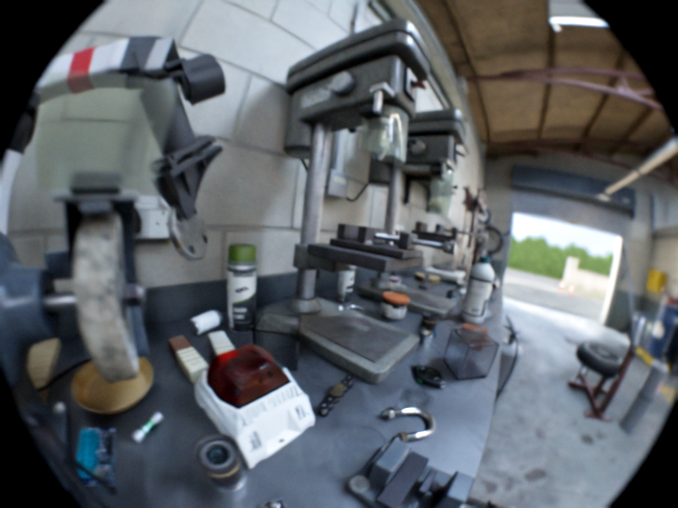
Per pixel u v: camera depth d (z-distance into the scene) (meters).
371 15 0.699
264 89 0.498
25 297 0.052
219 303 0.537
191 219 0.305
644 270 2.012
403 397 0.327
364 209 0.986
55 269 0.097
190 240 0.293
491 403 0.298
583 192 2.754
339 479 0.177
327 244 0.467
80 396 0.139
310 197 0.529
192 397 0.252
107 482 0.071
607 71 0.679
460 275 1.270
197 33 0.290
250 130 0.512
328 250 0.412
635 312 1.964
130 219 0.177
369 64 0.351
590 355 1.144
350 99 0.390
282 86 0.538
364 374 0.365
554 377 1.526
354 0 0.592
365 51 0.332
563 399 1.184
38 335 0.061
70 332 0.233
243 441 0.175
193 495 0.116
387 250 0.377
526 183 3.568
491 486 0.656
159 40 0.130
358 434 0.248
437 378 0.364
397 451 0.176
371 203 1.025
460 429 0.250
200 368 0.287
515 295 5.074
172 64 0.167
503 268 4.355
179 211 0.273
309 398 0.309
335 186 0.747
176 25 0.239
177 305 0.446
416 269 1.595
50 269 0.092
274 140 0.577
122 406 0.161
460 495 0.116
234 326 0.462
